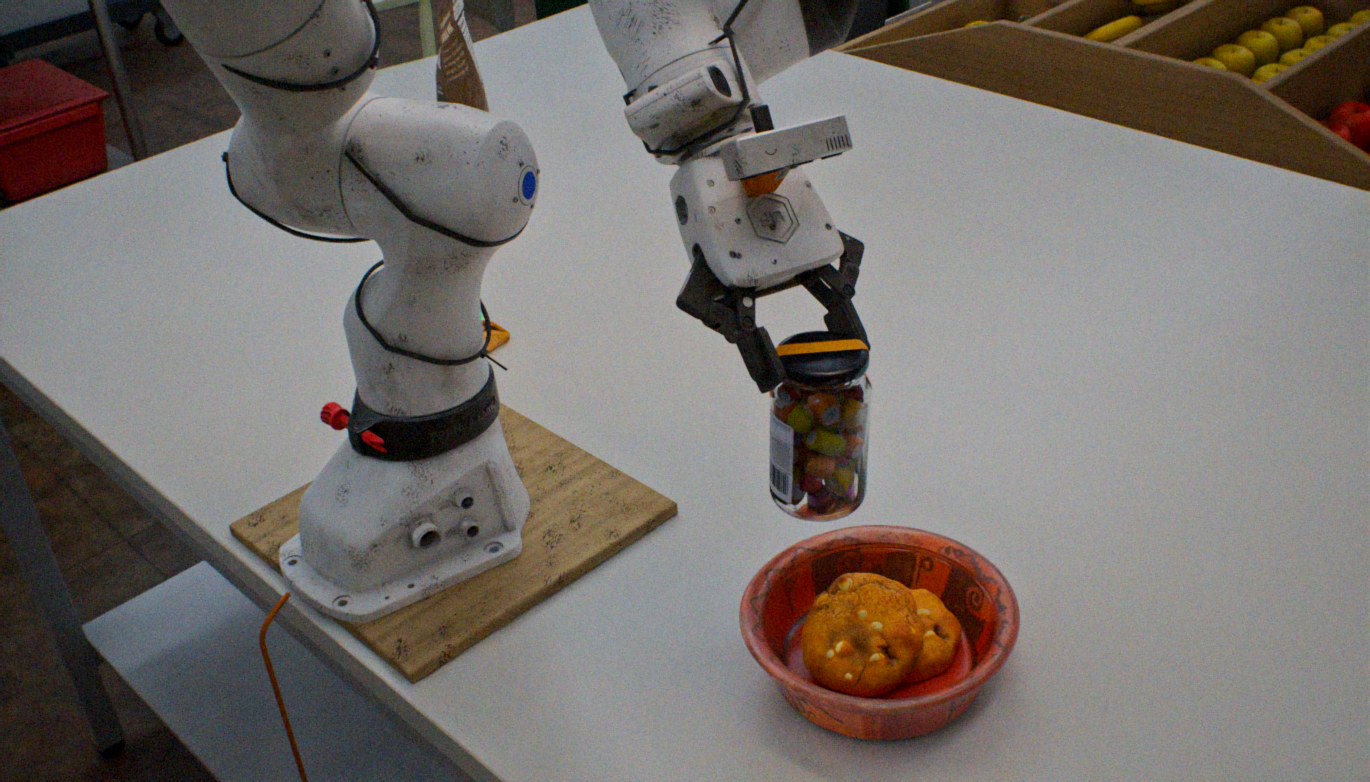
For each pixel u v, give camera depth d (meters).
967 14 2.847
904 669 1.045
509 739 1.068
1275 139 1.972
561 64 2.309
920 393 1.427
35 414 3.274
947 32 2.308
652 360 1.514
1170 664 1.088
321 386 1.514
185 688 2.133
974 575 1.113
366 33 0.975
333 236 1.822
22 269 1.804
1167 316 1.521
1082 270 1.618
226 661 2.178
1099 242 1.672
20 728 2.416
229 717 2.076
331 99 0.968
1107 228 1.701
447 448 1.181
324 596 1.188
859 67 2.208
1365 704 1.040
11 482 2.058
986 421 1.378
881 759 1.028
